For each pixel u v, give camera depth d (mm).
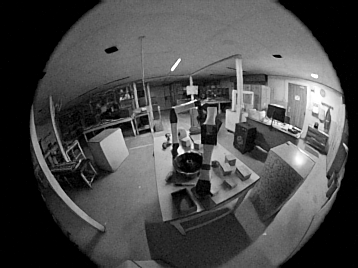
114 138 1876
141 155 2344
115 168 1787
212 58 2114
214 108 627
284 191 499
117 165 1875
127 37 687
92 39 322
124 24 404
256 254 270
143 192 1338
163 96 7981
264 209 700
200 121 941
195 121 3037
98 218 664
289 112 2486
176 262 382
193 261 397
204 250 529
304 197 562
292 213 501
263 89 2563
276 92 2841
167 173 767
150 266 177
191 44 1312
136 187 1421
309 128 1662
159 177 726
